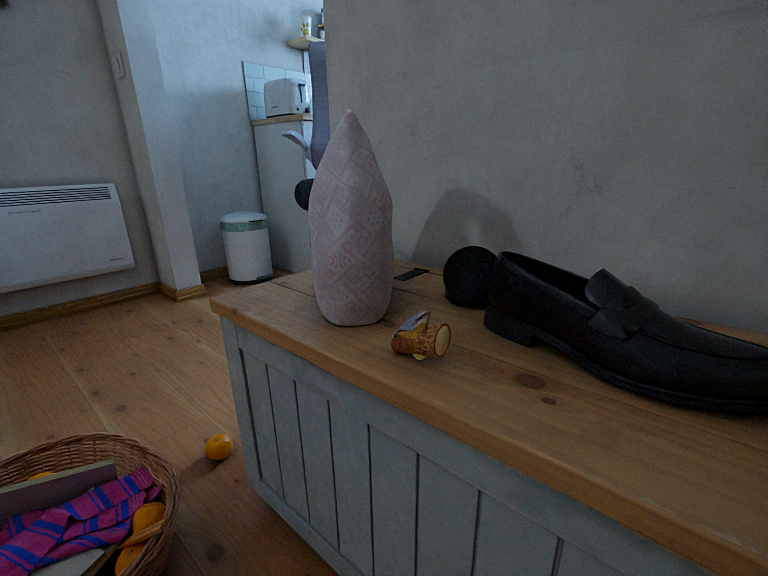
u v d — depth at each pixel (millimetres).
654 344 338
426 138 722
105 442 771
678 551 231
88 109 1637
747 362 306
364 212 445
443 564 406
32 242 1528
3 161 1476
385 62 738
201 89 1961
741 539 215
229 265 2083
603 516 266
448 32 641
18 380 1205
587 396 344
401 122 750
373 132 802
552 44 546
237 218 1980
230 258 2057
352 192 438
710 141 463
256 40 2124
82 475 676
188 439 938
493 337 459
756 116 433
